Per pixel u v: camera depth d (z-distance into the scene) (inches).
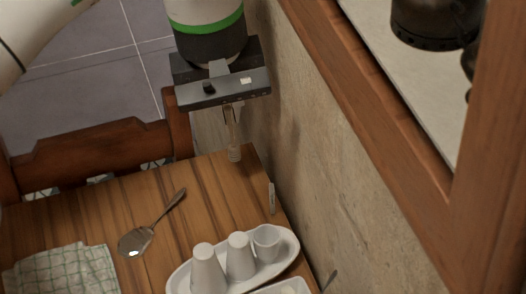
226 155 52.80
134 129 50.34
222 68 41.40
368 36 30.70
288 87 43.86
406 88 28.58
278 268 46.17
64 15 40.67
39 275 45.29
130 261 47.06
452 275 26.16
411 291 32.77
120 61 101.65
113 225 48.98
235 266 44.82
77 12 41.32
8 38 38.87
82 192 50.91
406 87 28.62
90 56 102.52
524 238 21.19
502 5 18.78
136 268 46.70
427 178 25.87
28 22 39.39
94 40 104.79
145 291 45.57
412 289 32.59
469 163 22.62
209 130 78.01
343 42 30.59
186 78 43.73
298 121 43.80
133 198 50.44
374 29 30.99
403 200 28.50
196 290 44.45
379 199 33.75
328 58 32.75
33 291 44.38
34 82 99.31
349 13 31.74
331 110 37.16
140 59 101.81
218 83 40.57
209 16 40.14
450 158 26.16
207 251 43.05
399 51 30.02
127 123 50.14
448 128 27.12
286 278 45.91
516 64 18.85
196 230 48.52
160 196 50.49
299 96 42.09
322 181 41.96
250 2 47.42
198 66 43.50
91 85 98.60
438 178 25.57
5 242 48.31
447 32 29.22
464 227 24.06
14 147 91.53
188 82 43.99
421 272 31.10
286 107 45.58
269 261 46.16
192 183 51.17
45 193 89.22
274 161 52.48
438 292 29.93
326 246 44.76
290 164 48.13
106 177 90.64
